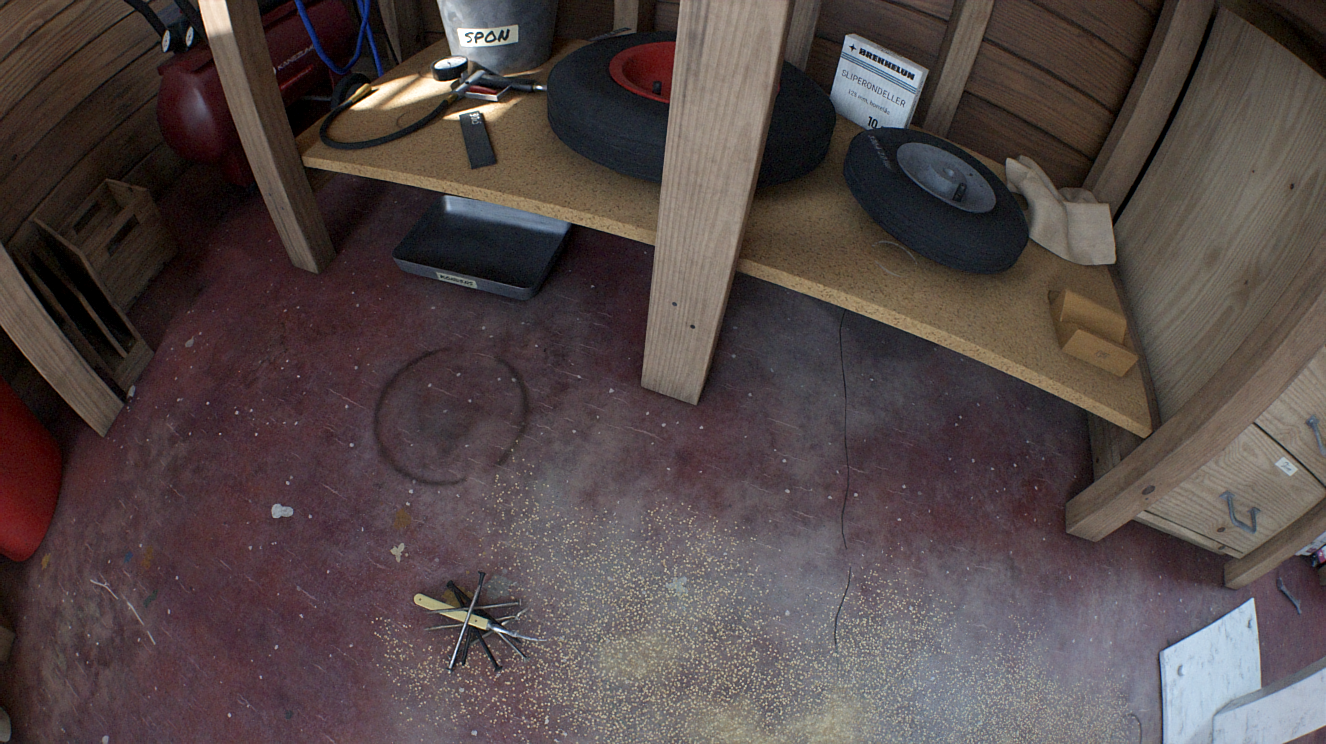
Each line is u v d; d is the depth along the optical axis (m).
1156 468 0.421
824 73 0.910
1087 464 0.645
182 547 0.501
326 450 0.604
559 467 0.617
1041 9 0.595
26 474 0.413
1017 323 0.519
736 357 0.719
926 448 0.653
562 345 0.715
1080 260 0.608
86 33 0.487
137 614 0.434
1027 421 0.686
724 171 0.410
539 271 0.786
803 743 0.448
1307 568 0.455
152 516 0.515
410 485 0.590
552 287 0.773
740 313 0.764
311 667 0.454
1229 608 0.465
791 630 0.520
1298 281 0.198
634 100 0.559
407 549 0.546
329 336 0.704
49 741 0.260
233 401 0.631
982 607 0.528
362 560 0.533
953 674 0.483
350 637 0.481
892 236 0.581
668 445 0.640
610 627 0.516
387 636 0.488
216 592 0.479
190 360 0.665
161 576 0.473
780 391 0.692
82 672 0.355
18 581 0.383
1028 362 0.487
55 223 0.630
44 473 0.462
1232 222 0.356
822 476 0.626
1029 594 0.533
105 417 0.565
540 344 0.714
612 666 0.492
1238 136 0.315
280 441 0.605
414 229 0.794
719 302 0.524
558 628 0.513
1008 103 0.775
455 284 0.769
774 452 0.642
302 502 0.562
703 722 0.462
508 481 0.603
